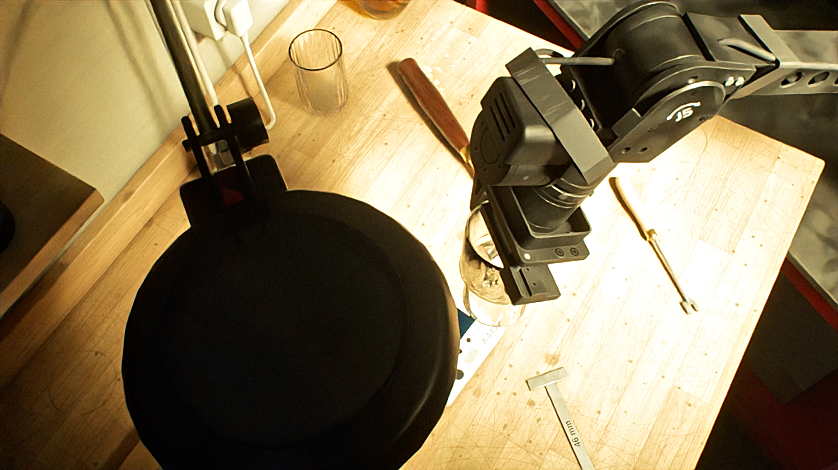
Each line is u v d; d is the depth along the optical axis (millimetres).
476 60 1071
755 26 527
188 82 466
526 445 829
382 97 1044
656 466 817
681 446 826
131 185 914
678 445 827
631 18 509
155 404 399
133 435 839
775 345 1441
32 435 841
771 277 915
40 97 740
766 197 965
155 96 890
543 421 840
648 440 830
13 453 832
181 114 950
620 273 920
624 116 503
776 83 559
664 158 993
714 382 858
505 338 884
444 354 412
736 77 507
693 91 483
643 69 496
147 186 925
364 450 387
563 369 864
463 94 1044
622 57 510
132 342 415
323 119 1028
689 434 832
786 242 936
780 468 1461
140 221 946
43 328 876
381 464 391
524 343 881
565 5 1359
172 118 938
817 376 1413
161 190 954
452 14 1110
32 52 708
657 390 855
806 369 1419
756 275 917
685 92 482
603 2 1361
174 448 389
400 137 1013
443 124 990
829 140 1222
